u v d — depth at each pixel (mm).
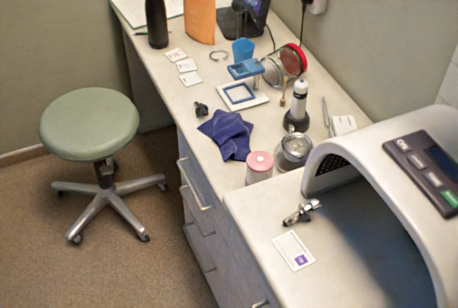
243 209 1157
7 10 1922
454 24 1163
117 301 1981
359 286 1035
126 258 2105
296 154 1384
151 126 2562
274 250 1088
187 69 1726
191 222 1865
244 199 1176
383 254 1083
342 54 1618
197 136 1529
